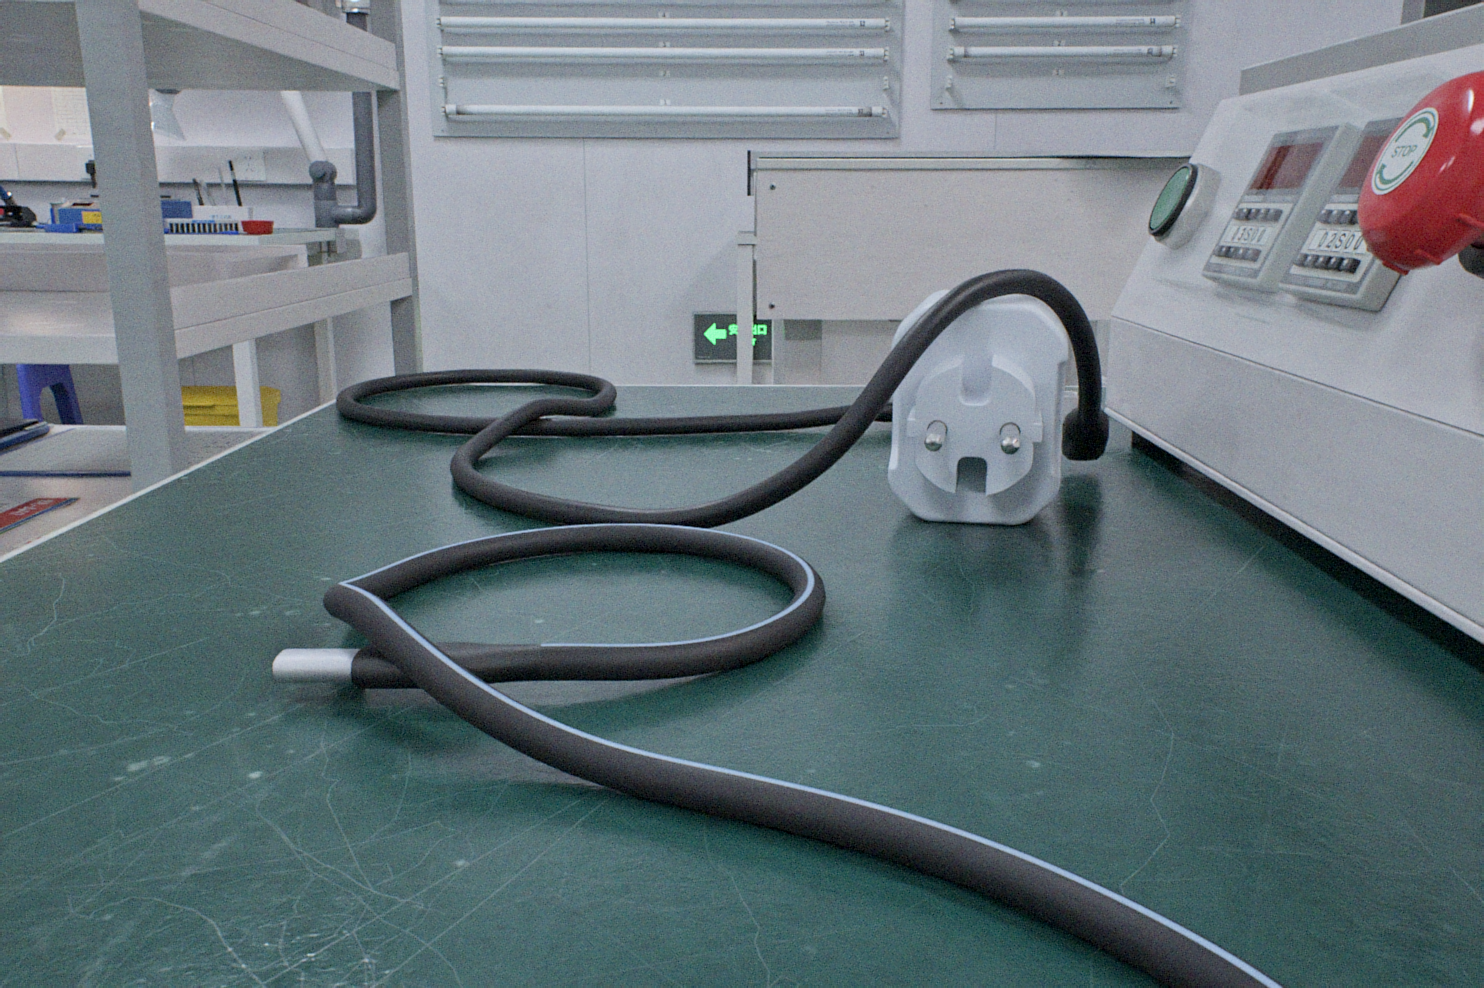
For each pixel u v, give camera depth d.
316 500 0.396
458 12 3.525
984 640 0.272
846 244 1.282
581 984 0.153
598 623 0.282
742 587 0.309
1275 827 0.192
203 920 0.167
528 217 3.660
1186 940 0.151
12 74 1.172
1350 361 0.307
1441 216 0.242
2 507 1.013
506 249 3.681
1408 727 0.229
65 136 3.618
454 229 3.669
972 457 0.364
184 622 0.283
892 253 1.283
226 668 0.256
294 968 0.157
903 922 0.167
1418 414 0.272
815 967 0.157
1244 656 0.264
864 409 0.338
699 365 3.754
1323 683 0.249
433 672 0.217
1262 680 0.251
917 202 1.272
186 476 0.429
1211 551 0.342
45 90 3.592
